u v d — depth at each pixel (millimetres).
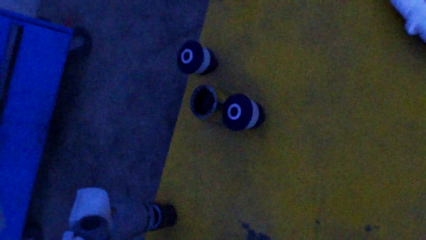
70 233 189
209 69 561
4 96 1855
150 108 1966
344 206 467
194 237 569
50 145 2332
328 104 487
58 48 2007
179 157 595
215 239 551
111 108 2103
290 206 501
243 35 557
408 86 443
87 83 2215
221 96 520
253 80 543
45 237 2284
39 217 2327
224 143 557
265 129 527
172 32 1936
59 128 2304
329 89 488
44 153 2354
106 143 2100
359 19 477
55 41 1989
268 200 516
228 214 544
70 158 2234
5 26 1824
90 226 190
